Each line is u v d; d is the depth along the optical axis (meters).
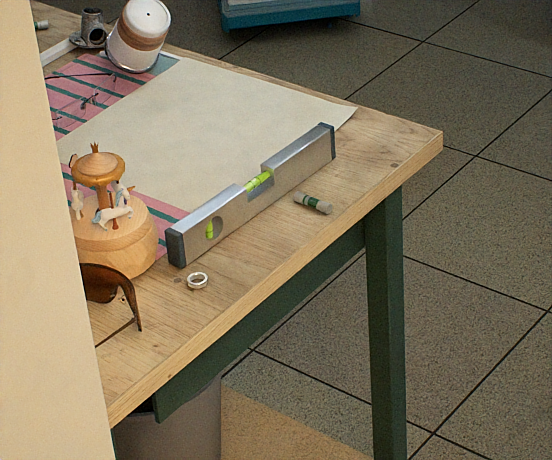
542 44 3.813
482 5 4.036
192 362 1.694
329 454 2.250
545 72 3.683
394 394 2.071
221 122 1.901
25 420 1.258
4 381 1.218
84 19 2.100
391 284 1.952
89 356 1.304
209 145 1.852
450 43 3.858
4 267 1.173
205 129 1.888
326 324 2.876
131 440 1.999
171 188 1.772
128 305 1.581
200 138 1.869
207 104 1.945
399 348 2.036
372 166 1.785
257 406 2.358
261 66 3.829
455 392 2.676
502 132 3.452
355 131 1.860
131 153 1.850
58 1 4.272
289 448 2.268
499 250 3.044
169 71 2.036
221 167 1.805
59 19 2.211
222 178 1.784
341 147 1.829
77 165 1.579
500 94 3.605
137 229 1.596
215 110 1.930
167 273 1.626
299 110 1.913
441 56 3.799
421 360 2.760
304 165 1.758
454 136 3.451
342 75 3.753
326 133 1.773
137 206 1.633
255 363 2.790
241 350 1.776
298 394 2.704
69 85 2.021
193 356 1.537
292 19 3.885
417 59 3.795
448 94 3.625
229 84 1.989
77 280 1.255
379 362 2.044
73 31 2.172
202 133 1.879
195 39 3.993
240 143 1.851
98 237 1.585
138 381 1.471
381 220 1.888
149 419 1.964
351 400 2.679
